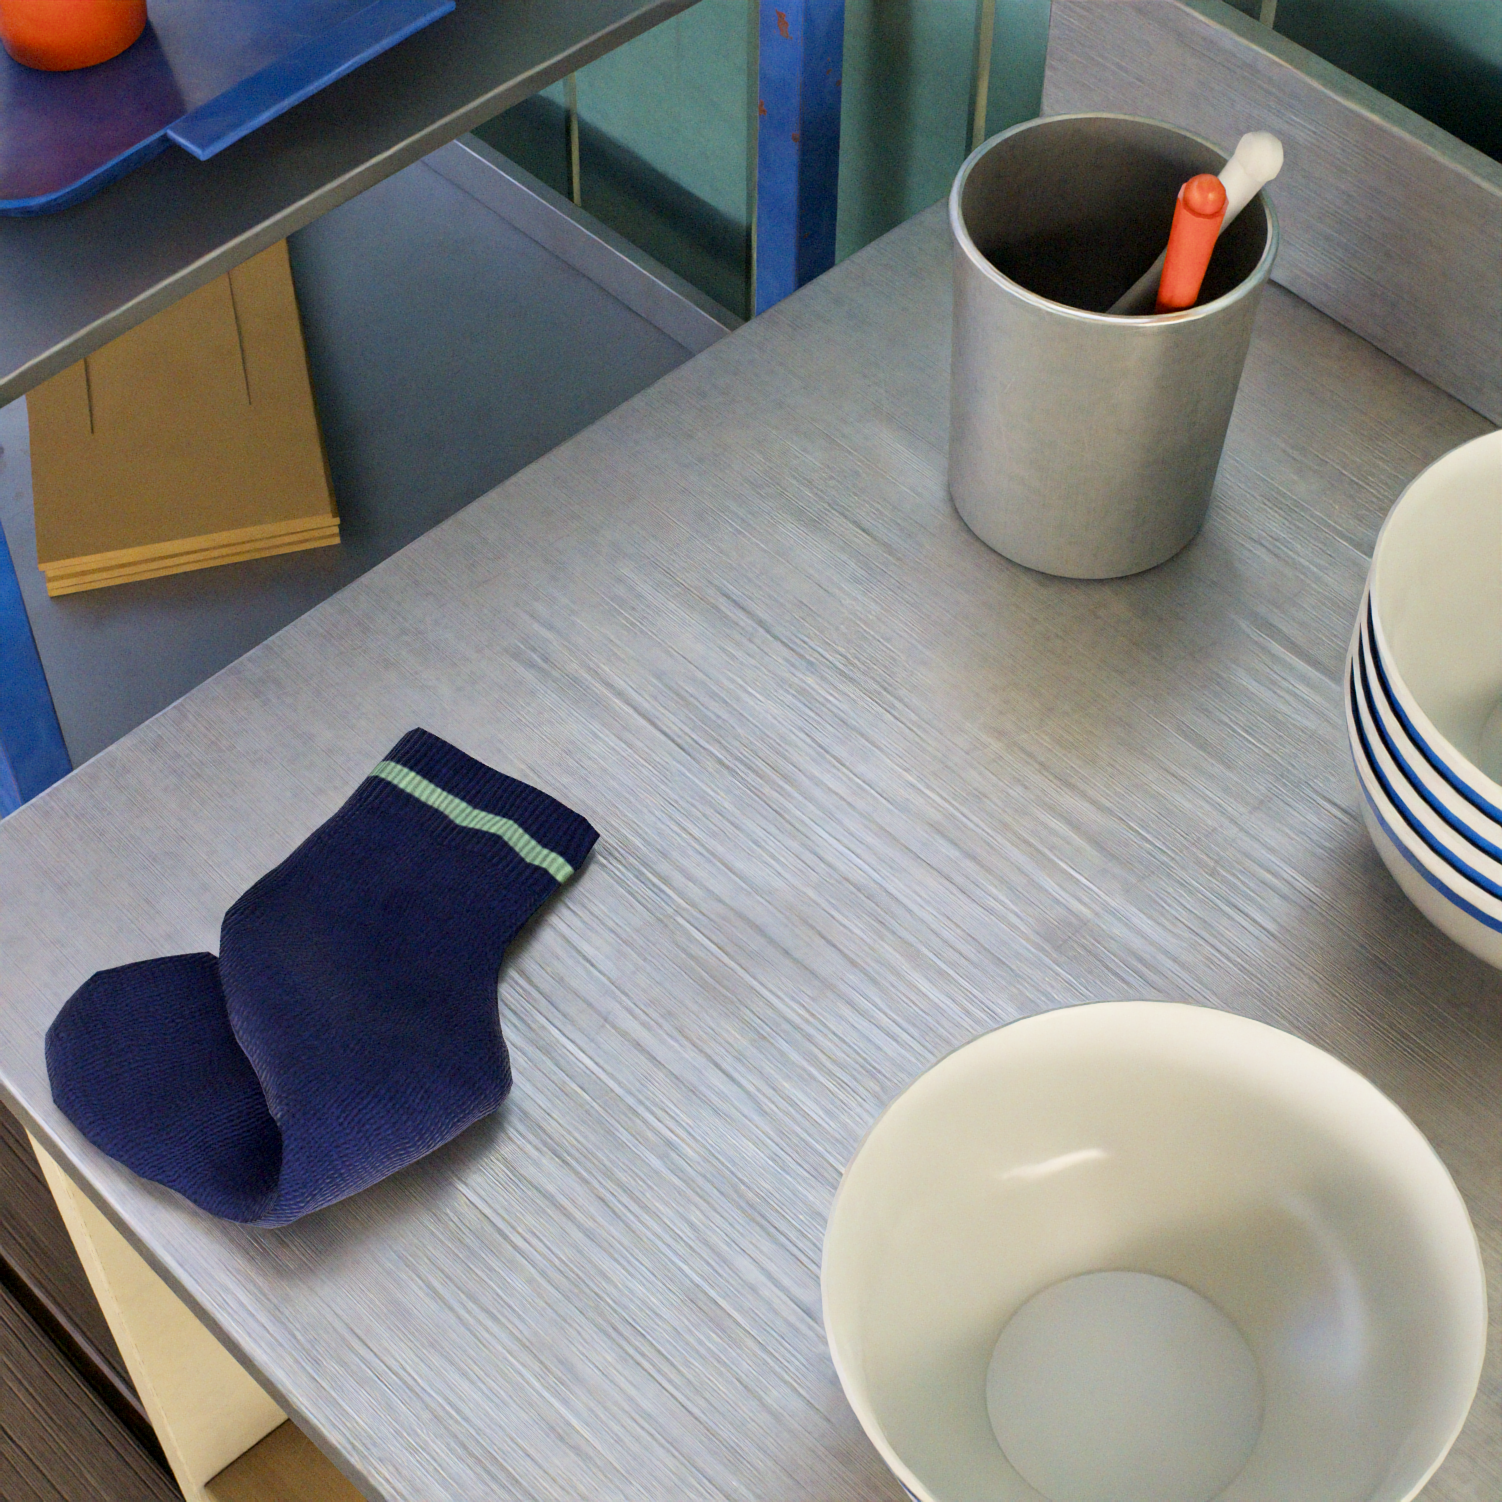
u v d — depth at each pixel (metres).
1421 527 0.721
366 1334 0.672
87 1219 0.884
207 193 0.920
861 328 0.905
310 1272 0.683
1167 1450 0.646
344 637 0.818
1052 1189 0.676
